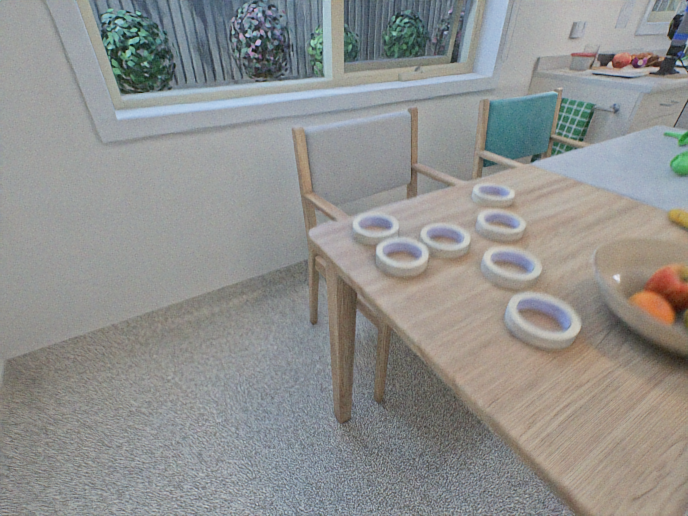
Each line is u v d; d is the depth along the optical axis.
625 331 0.566
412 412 1.262
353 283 0.679
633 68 2.152
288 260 1.812
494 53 1.850
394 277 0.681
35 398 1.308
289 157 1.530
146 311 1.535
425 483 1.072
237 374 1.394
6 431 1.177
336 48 1.525
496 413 0.450
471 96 1.916
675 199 0.963
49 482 1.074
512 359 0.520
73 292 1.338
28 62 0.976
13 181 1.085
